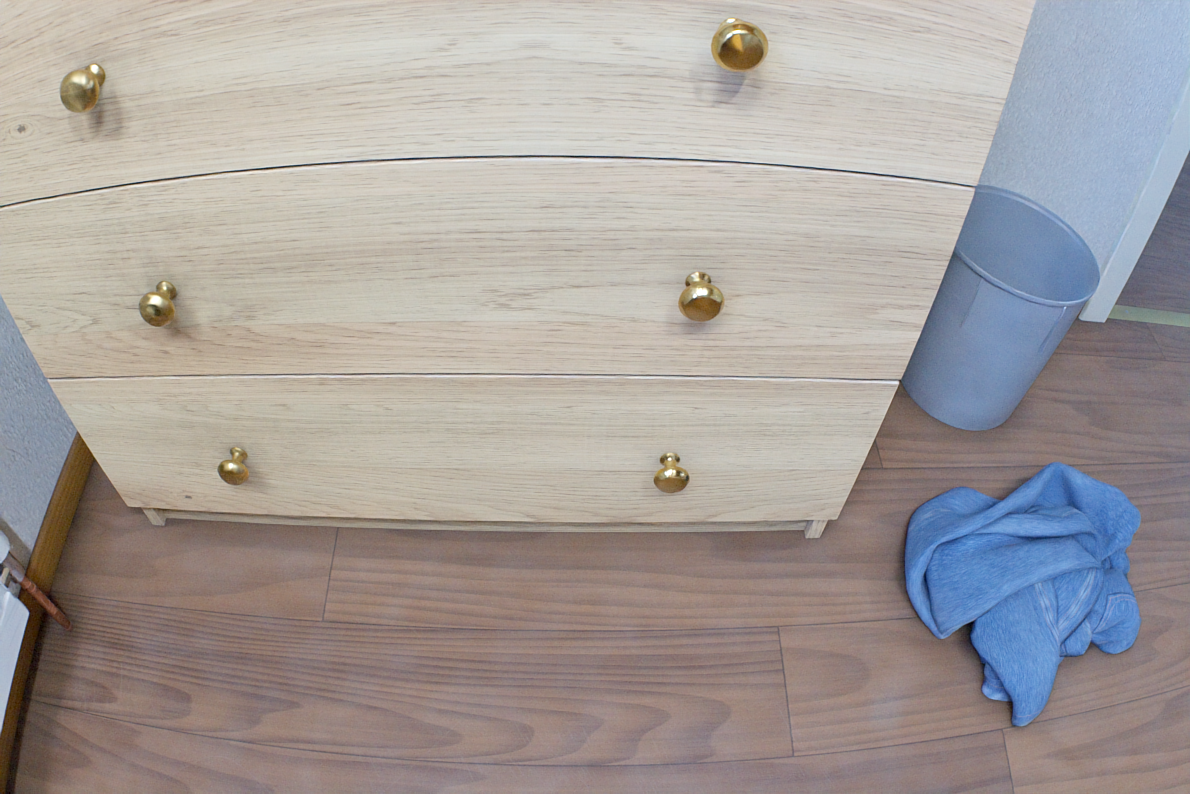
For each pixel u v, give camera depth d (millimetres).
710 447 761
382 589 870
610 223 559
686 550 923
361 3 417
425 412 712
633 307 622
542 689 807
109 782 678
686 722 789
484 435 739
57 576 833
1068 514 814
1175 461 1037
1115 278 1155
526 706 793
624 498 823
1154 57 839
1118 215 1069
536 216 552
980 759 755
